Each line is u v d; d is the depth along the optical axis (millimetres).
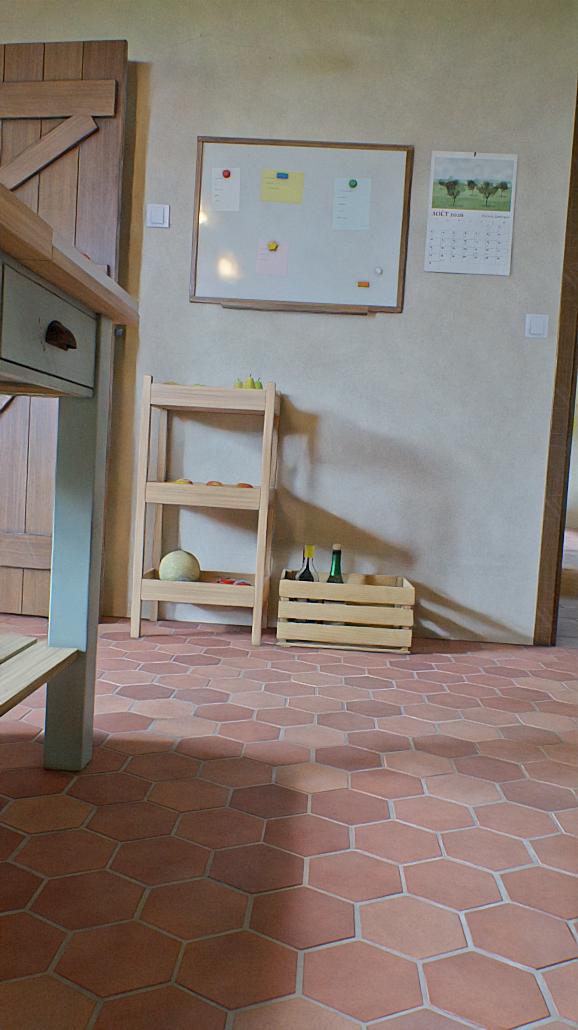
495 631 3054
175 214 3018
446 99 2950
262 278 3005
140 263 3035
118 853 1271
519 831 1437
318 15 2953
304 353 3026
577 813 1529
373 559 3059
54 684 1575
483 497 3027
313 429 3041
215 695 2153
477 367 3000
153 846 1300
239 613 3095
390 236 2975
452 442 3020
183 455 3069
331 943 1067
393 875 1254
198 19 2973
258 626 2752
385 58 2951
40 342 1243
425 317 2998
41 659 1471
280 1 2956
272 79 2974
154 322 3045
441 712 2122
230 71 2979
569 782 1684
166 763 1655
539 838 1416
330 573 2953
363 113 2966
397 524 3048
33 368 1227
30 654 1501
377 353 3014
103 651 2554
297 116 2977
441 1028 915
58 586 1563
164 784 1549
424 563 3051
